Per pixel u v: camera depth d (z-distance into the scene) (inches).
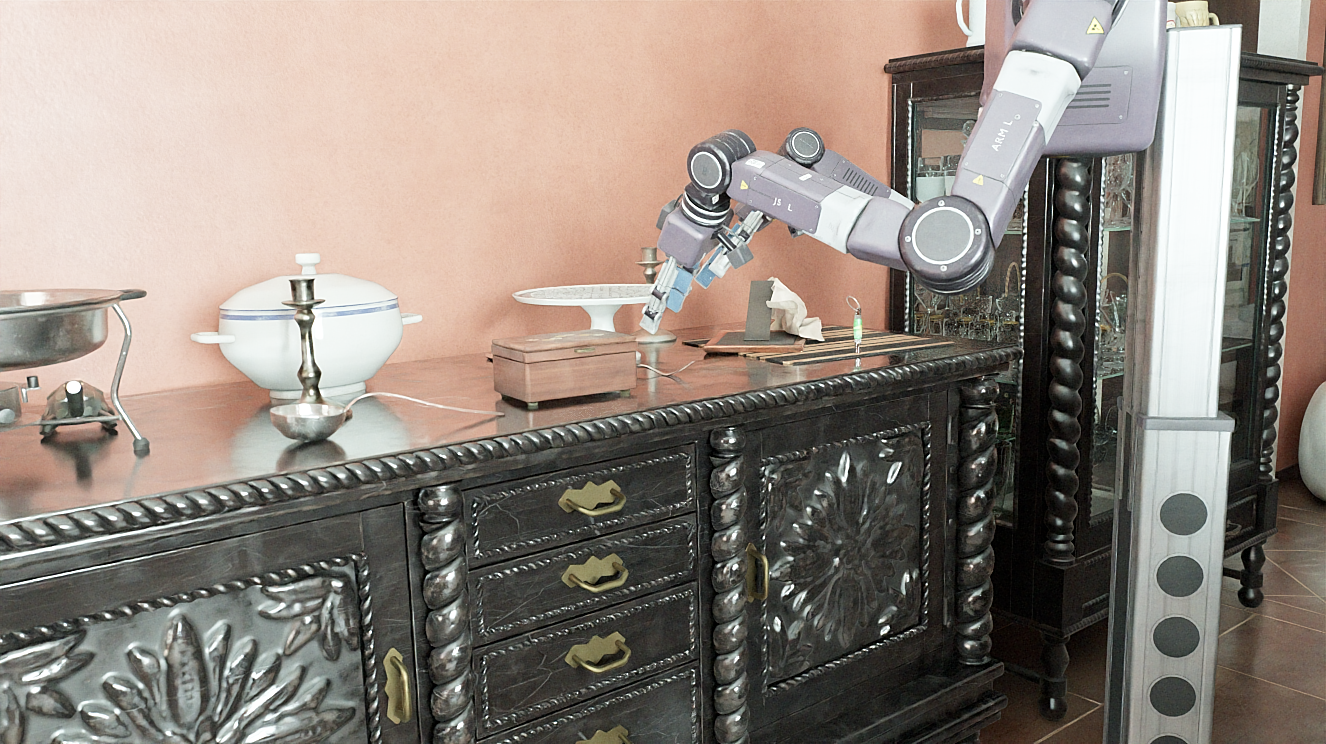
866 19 98.06
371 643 47.00
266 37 65.14
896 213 46.73
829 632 66.91
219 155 64.24
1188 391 54.60
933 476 71.54
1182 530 55.28
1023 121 45.19
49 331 41.58
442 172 73.45
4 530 35.37
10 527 35.51
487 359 70.20
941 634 74.23
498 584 50.98
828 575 65.97
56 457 44.68
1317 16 158.56
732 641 58.87
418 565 48.19
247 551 43.27
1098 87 50.61
